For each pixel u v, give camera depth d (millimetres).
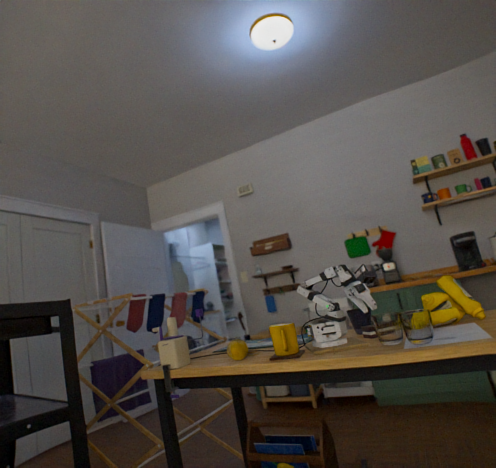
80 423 1073
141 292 3495
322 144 3207
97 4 1674
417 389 2160
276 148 3438
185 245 5659
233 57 2259
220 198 3703
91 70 2149
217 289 5254
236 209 3586
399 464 1498
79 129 2792
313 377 957
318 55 2358
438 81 2757
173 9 1790
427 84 2800
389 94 2953
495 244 2227
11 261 2582
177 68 2279
